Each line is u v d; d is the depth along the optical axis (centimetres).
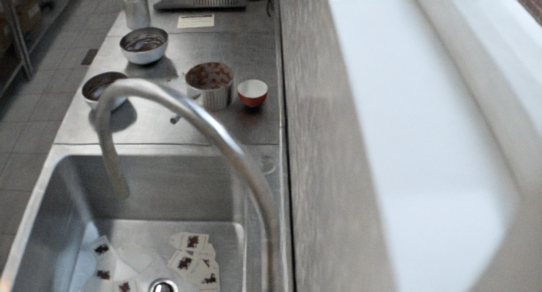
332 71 42.2
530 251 9.6
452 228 22.2
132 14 163.7
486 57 28.6
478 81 30.1
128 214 134.9
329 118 44.3
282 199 103.2
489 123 28.5
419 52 34.8
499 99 27.0
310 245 61.0
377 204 23.8
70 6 386.3
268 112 132.6
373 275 25.7
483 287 12.0
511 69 26.9
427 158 26.0
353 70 32.4
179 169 122.6
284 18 136.1
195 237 133.2
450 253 21.1
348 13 39.1
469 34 31.1
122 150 119.4
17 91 286.9
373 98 30.0
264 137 124.7
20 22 300.5
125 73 134.8
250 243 99.4
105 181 125.1
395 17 39.1
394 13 39.7
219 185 127.1
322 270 48.3
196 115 46.3
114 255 126.4
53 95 283.2
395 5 41.1
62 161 117.3
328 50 44.6
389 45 35.3
